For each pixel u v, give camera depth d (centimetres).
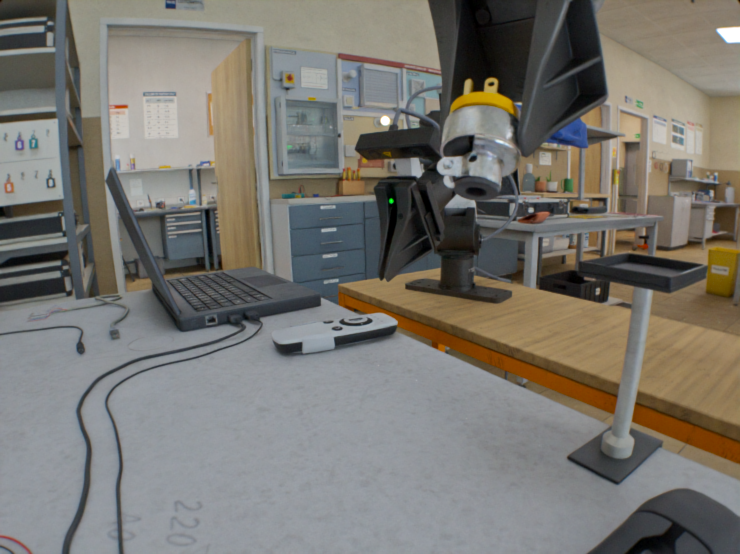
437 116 56.2
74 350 48.5
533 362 51.0
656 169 619.3
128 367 43.7
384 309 77.5
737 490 21.3
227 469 27.2
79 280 151.6
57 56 130.1
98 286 247.8
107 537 20.3
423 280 87.4
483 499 23.9
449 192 58.2
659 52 521.7
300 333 47.9
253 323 58.7
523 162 438.6
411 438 30.7
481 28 23.5
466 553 19.9
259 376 41.8
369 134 55.3
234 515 22.9
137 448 29.1
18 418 31.9
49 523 20.6
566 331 57.8
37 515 21.1
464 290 77.7
